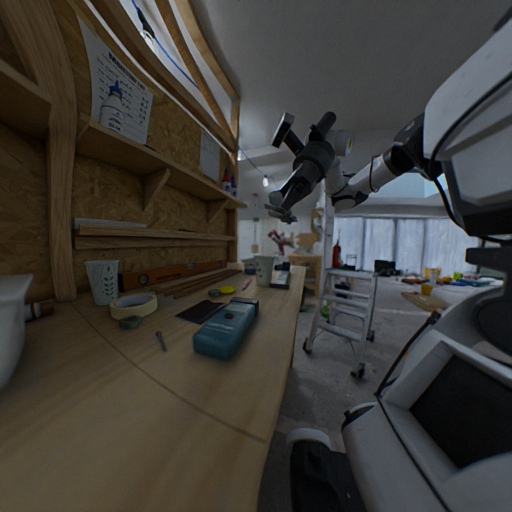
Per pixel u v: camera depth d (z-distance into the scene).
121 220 0.489
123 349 0.181
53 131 0.250
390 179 0.386
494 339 0.150
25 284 0.122
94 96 0.336
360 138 1.377
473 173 0.150
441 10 0.594
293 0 0.537
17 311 0.123
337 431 0.597
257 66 0.809
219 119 0.922
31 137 0.257
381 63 0.713
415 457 0.144
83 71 0.315
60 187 0.274
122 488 0.064
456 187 0.174
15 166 0.244
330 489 0.334
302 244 4.229
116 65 0.370
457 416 0.154
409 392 0.196
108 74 0.356
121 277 0.404
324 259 2.403
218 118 0.915
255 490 0.065
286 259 6.214
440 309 1.623
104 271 0.306
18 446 0.080
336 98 1.017
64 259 0.298
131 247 0.518
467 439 0.146
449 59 0.713
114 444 0.078
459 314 0.188
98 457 0.073
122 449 0.076
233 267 0.951
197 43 0.636
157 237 0.608
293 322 0.280
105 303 0.315
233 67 0.815
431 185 3.035
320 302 1.267
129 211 0.513
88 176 0.370
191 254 0.842
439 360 0.181
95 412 0.094
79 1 0.320
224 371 0.163
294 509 0.329
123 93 0.401
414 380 0.193
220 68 0.794
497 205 0.139
